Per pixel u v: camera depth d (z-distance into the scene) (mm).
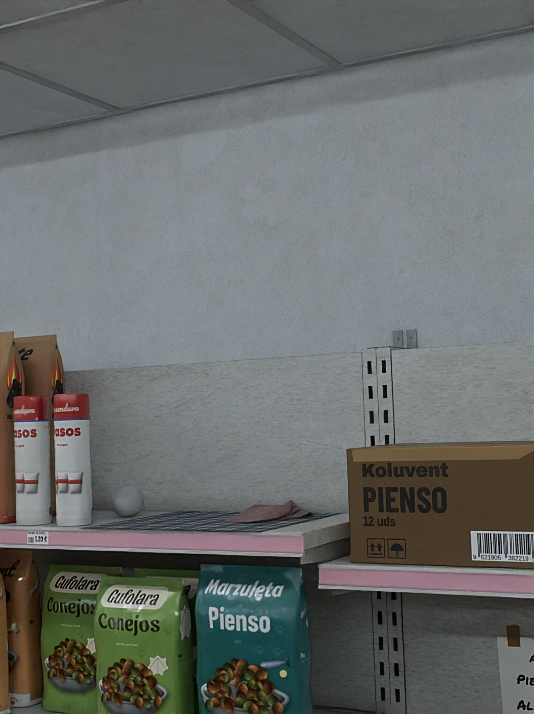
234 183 2539
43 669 2292
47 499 2181
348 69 2408
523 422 2031
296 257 2455
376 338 2355
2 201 2879
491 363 2064
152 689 2006
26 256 2833
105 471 2487
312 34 2203
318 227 2431
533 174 2203
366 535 1876
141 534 2006
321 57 2335
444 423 2105
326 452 2223
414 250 2320
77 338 2744
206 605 1968
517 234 2214
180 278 2602
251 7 2035
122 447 2467
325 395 2228
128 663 2023
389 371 2162
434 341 2292
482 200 2252
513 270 2216
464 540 1790
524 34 2220
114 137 2709
